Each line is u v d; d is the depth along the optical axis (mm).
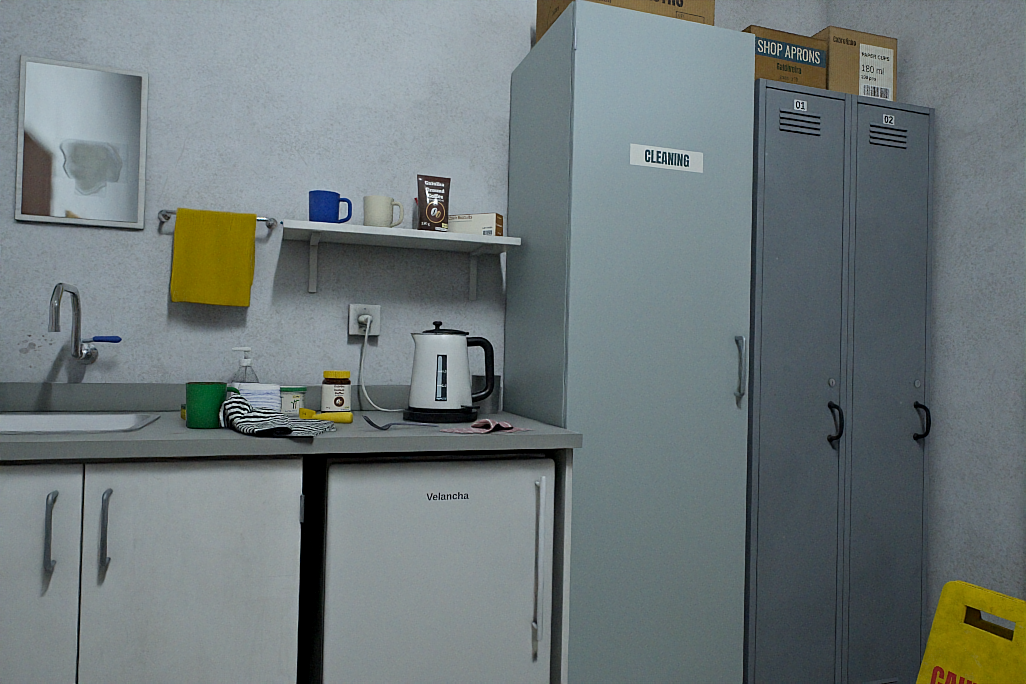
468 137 2060
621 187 1667
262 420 1389
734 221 1765
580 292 1632
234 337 1856
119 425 1623
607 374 1652
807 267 1872
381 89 1981
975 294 1909
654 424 1691
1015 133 1817
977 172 1914
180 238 1756
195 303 1827
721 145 1755
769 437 1830
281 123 1896
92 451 1212
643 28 1688
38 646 1205
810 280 1875
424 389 1673
